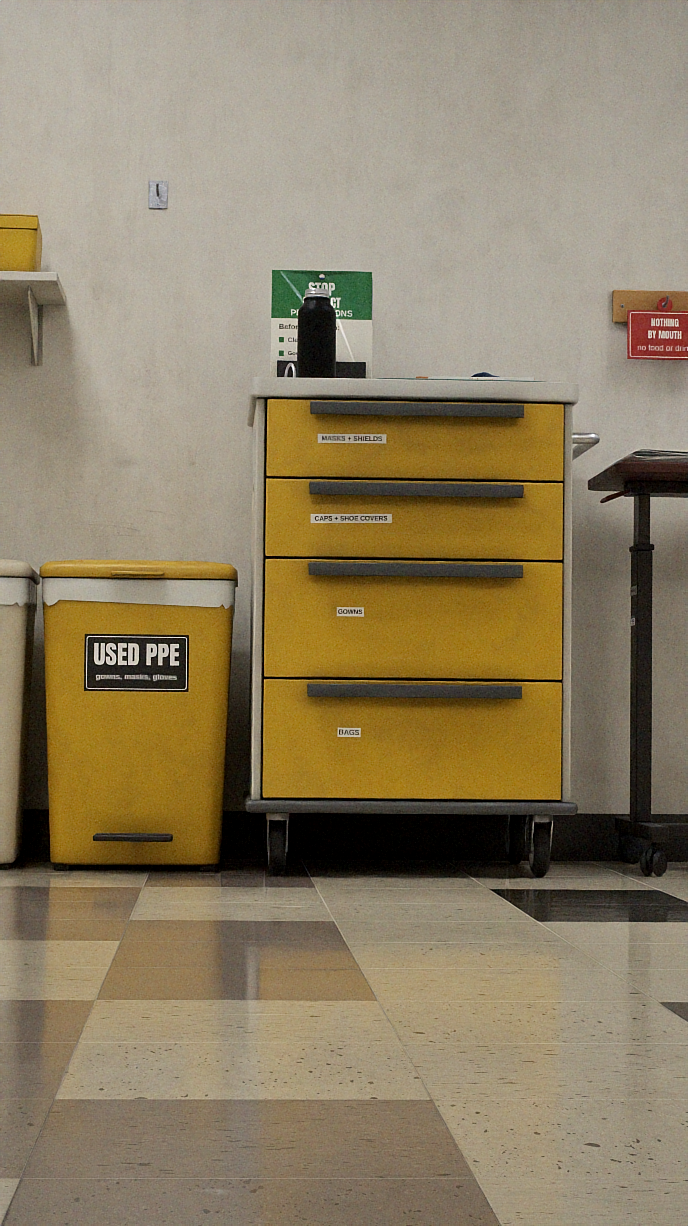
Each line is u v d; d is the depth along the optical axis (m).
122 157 4.731
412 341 4.750
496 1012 2.337
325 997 2.445
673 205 4.792
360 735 4.175
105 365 4.711
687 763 4.747
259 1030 2.189
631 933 3.186
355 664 4.180
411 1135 1.657
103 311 4.716
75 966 2.712
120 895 3.741
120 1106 1.765
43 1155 1.569
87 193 4.724
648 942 3.064
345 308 4.537
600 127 4.790
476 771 4.185
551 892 3.894
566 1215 1.398
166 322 4.722
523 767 4.190
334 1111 1.752
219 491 4.714
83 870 4.303
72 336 4.710
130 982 2.560
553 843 4.720
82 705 4.284
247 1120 1.710
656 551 4.761
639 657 4.467
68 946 2.938
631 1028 2.229
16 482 4.692
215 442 4.718
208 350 4.725
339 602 4.183
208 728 4.295
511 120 4.780
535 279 4.770
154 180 4.730
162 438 4.712
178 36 4.747
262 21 4.759
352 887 3.960
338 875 4.242
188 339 4.723
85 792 4.285
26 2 4.732
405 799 4.254
